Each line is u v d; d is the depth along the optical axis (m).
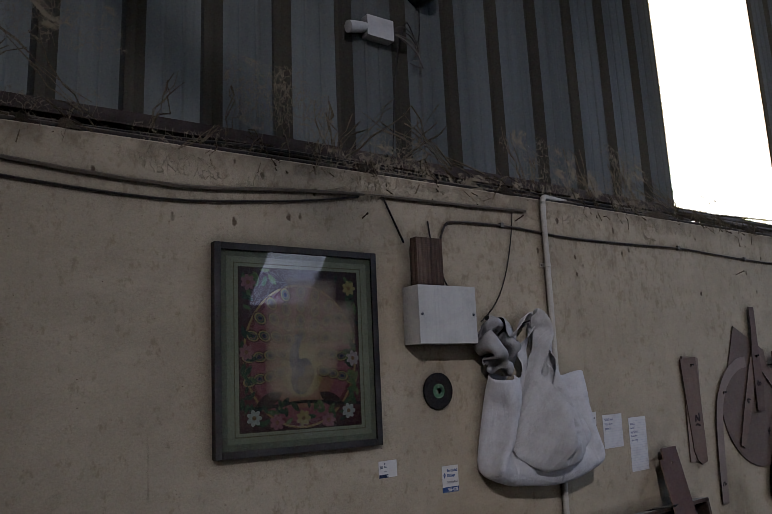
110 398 1.544
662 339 2.714
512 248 2.327
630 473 2.483
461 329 2.049
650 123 3.088
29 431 1.441
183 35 1.897
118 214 1.621
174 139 1.762
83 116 1.611
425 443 2.003
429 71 2.385
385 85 2.266
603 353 2.502
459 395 2.101
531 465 2.073
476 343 2.123
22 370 1.453
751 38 3.846
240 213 1.796
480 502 2.080
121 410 1.553
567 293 2.445
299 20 2.118
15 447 1.421
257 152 1.866
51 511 1.439
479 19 2.570
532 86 2.718
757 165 3.602
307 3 2.145
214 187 1.754
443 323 2.015
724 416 2.865
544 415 2.096
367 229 2.011
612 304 2.574
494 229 2.295
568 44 2.874
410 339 1.997
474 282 2.208
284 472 1.748
